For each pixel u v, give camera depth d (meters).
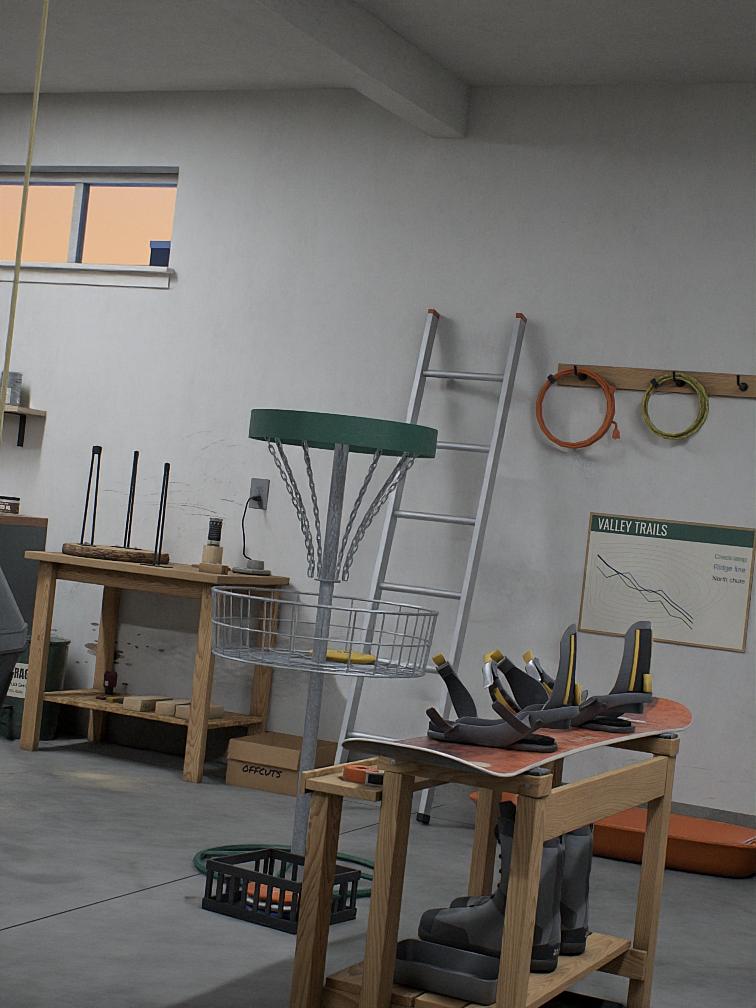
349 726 6.124
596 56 5.912
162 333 7.050
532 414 6.324
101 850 4.943
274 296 6.828
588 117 6.291
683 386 6.062
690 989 4.091
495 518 6.366
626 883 5.276
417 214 6.573
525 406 6.338
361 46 5.650
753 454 5.959
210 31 6.119
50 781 5.982
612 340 6.205
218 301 6.941
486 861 3.988
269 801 6.052
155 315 7.070
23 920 4.070
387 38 5.819
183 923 4.205
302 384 6.752
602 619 6.159
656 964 4.300
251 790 6.241
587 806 3.297
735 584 5.956
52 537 7.236
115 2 5.880
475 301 6.448
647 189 6.178
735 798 5.922
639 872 5.474
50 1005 3.435
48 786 5.880
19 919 4.076
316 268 6.752
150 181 7.266
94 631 7.118
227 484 6.876
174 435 6.998
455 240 6.497
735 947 4.576
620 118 6.237
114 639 7.033
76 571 6.592
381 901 3.134
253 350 6.857
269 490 6.791
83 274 7.224
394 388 6.576
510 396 6.273
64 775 6.134
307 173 6.793
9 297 7.402
